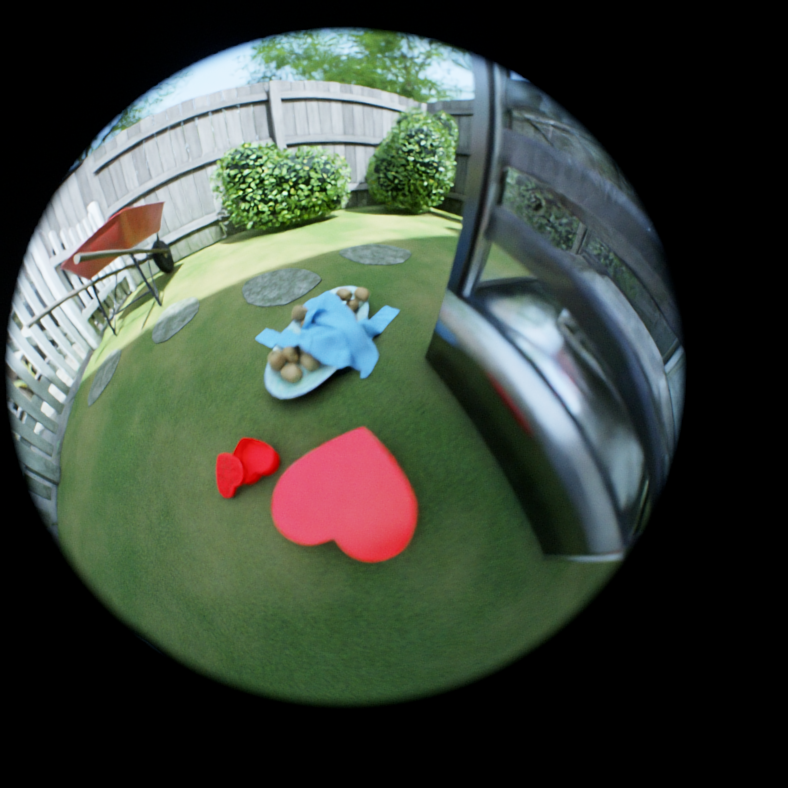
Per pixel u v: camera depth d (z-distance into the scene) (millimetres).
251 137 983
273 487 328
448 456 345
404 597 187
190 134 638
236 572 213
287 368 445
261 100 659
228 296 794
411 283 748
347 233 1267
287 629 144
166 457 351
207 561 216
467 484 305
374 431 393
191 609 127
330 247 1069
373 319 606
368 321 565
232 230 1666
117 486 271
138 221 548
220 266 1105
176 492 301
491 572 181
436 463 340
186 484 316
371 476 268
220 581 193
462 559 215
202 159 910
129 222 466
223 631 111
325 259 944
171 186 947
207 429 404
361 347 491
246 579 207
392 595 192
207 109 493
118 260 1013
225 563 222
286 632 138
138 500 265
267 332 600
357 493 253
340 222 1551
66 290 404
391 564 232
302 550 254
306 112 948
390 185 1496
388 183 1476
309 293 731
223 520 279
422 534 260
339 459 287
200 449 372
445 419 395
